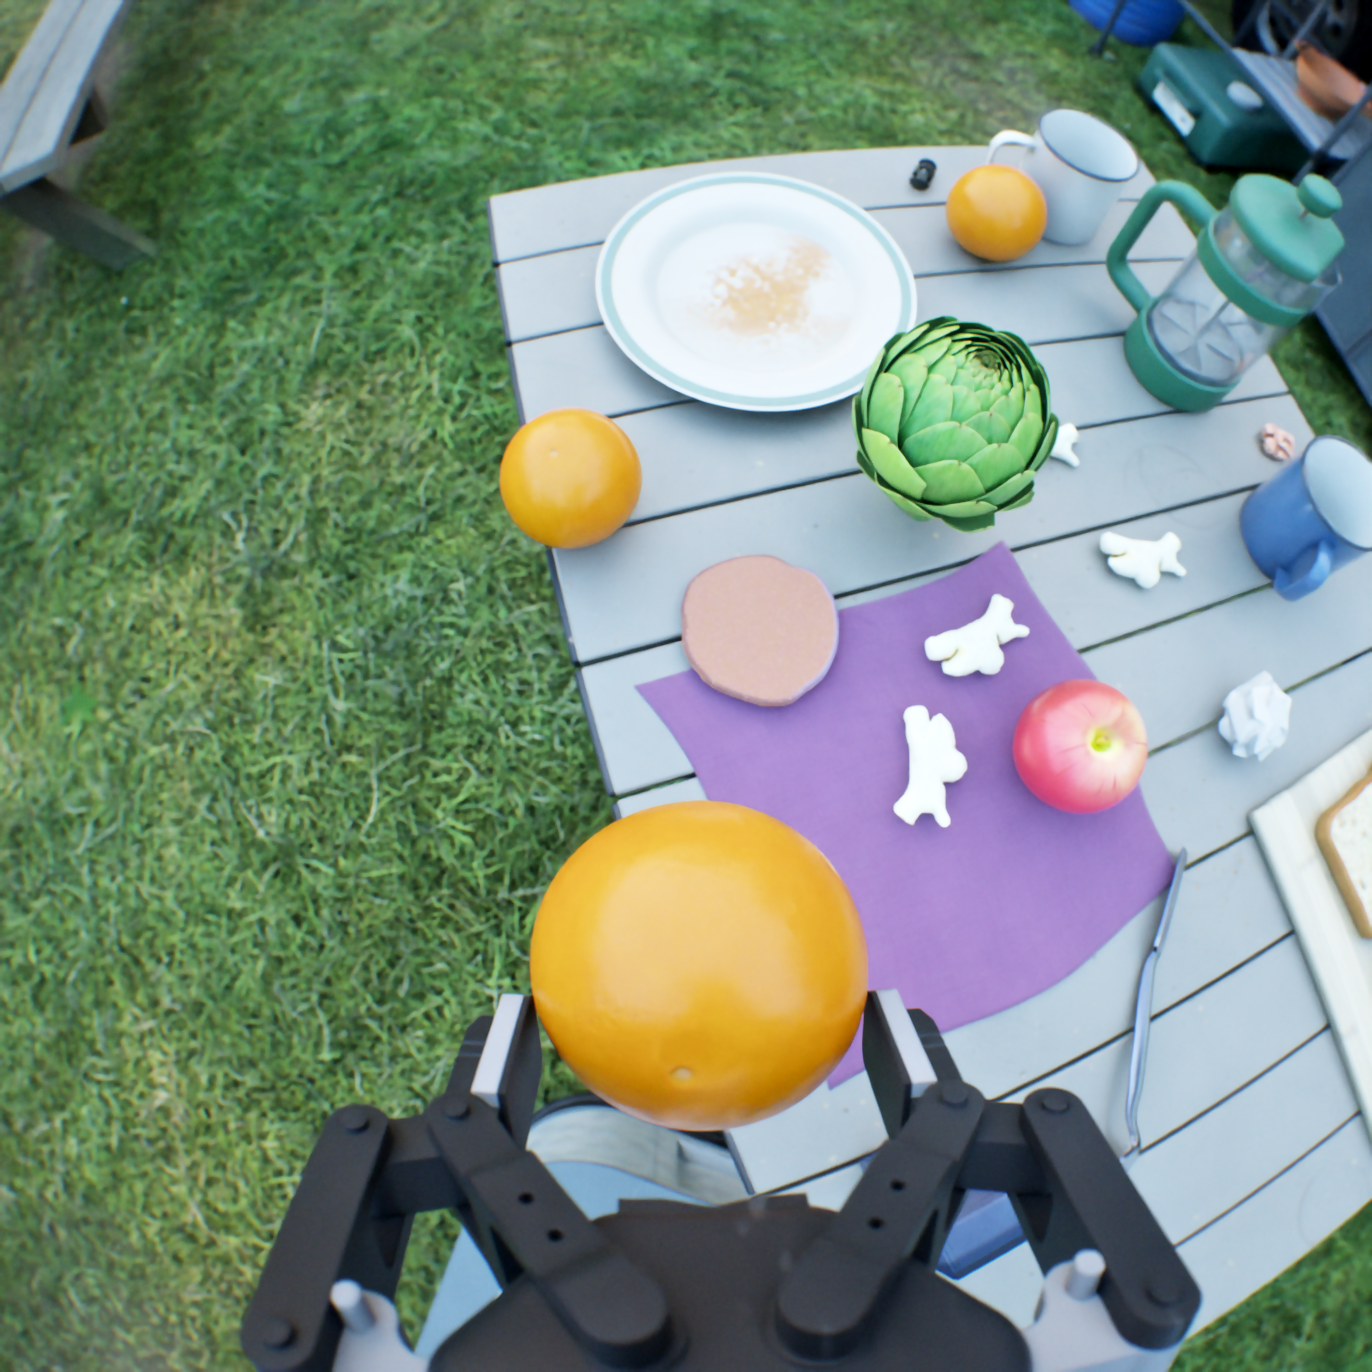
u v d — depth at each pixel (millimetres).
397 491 1140
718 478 487
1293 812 483
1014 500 442
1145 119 1909
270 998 861
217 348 1131
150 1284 632
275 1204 755
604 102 1517
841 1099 381
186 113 1299
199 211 1230
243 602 1029
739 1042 141
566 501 394
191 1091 773
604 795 1069
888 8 1869
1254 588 551
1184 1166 400
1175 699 503
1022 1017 415
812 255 558
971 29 1911
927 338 400
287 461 1115
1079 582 517
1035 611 501
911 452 401
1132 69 1984
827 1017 151
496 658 1098
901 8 1869
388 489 1142
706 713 437
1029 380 400
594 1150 708
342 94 1398
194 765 935
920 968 414
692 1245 99
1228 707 481
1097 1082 410
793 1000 146
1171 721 497
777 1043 144
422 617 1088
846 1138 374
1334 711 530
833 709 453
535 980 155
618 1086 143
